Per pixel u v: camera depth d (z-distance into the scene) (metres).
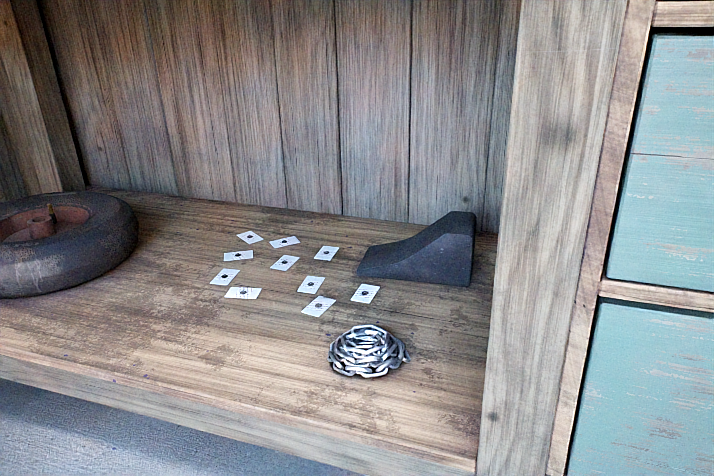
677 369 0.488
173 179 1.356
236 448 0.885
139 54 1.238
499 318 0.518
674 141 0.413
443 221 0.967
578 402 0.579
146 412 0.784
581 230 0.457
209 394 0.713
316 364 0.763
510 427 0.568
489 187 1.098
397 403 0.690
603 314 0.489
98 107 1.340
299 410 0.683
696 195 0.424
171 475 0.841
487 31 0.979
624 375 0.508
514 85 0.428
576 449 0.560
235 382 0.733
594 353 0.508
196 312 0.888
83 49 1.283
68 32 1.277
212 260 1.050
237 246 1.102
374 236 1.129
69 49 1.296
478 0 0.963
